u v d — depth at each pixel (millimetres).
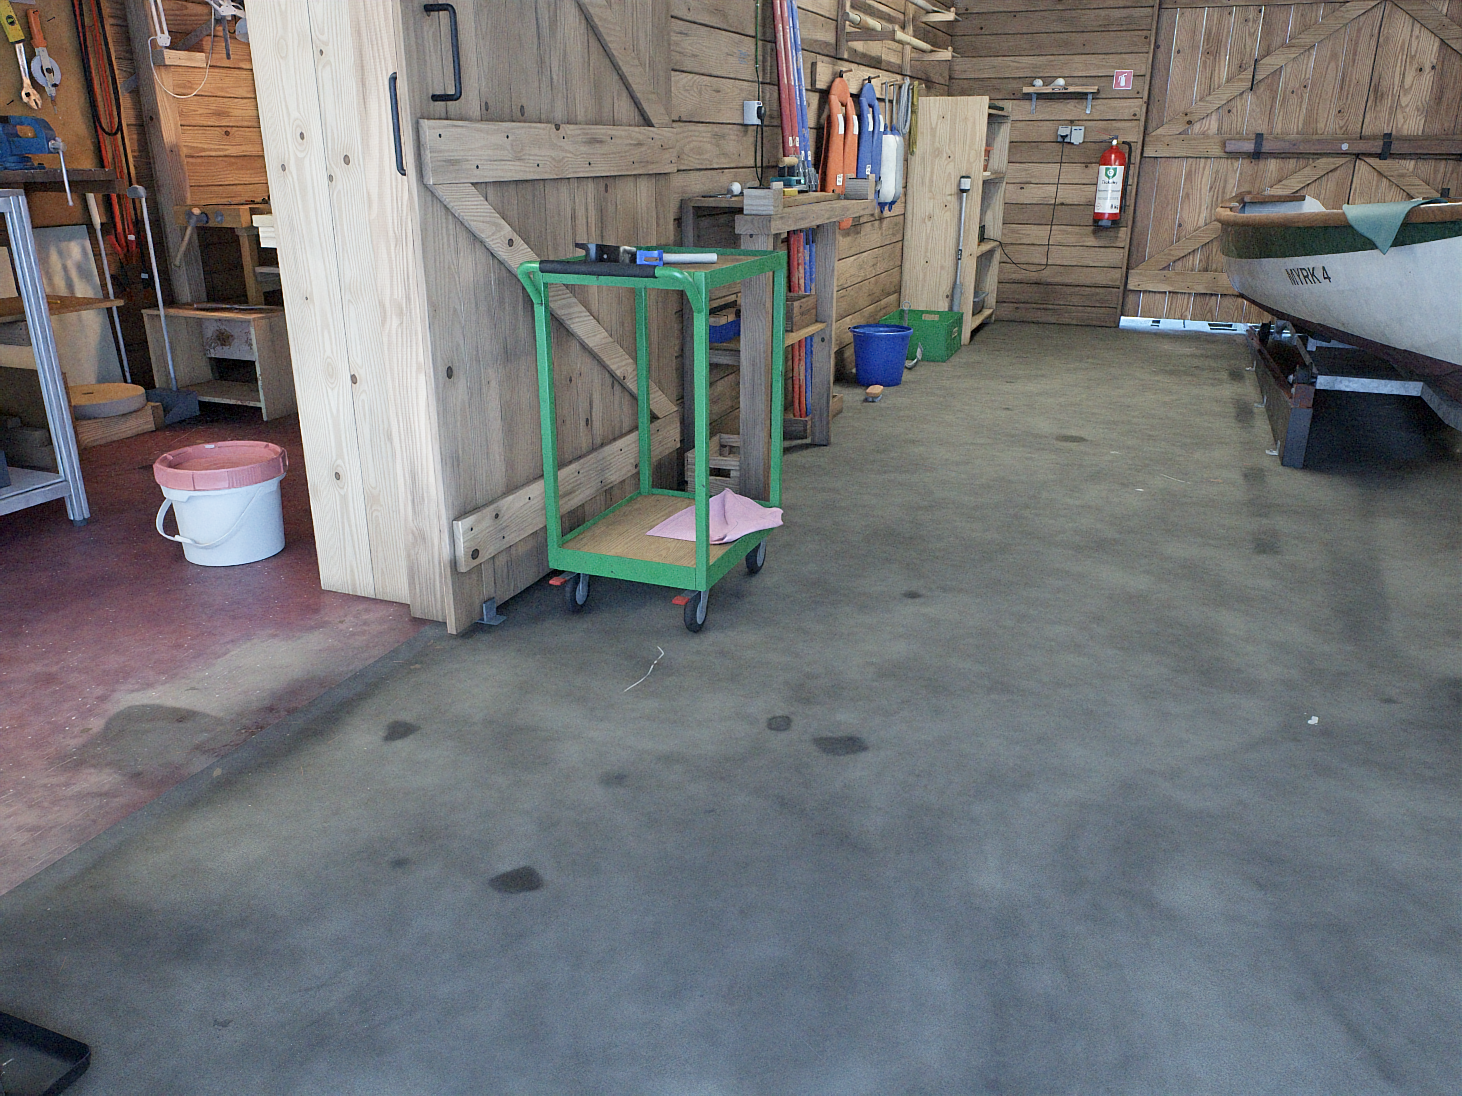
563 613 2658
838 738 2102
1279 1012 1441
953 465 3902
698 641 2511
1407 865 1737
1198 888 1681
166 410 4649
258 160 5234
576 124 2708
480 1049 1377
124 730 2122
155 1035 1397
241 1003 1449
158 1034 1398
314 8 2283
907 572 2922
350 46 2281
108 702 2228
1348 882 1696
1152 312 6922
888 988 1479
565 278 2348
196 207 4574
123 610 2666
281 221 2483
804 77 4322
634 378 3144
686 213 3416
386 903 1641
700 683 2315
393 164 2264
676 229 3406
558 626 2587
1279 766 2013
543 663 2402
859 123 4942
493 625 2591
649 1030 1408
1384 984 1489
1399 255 3013
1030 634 2553
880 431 4363
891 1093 1315
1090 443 4198
